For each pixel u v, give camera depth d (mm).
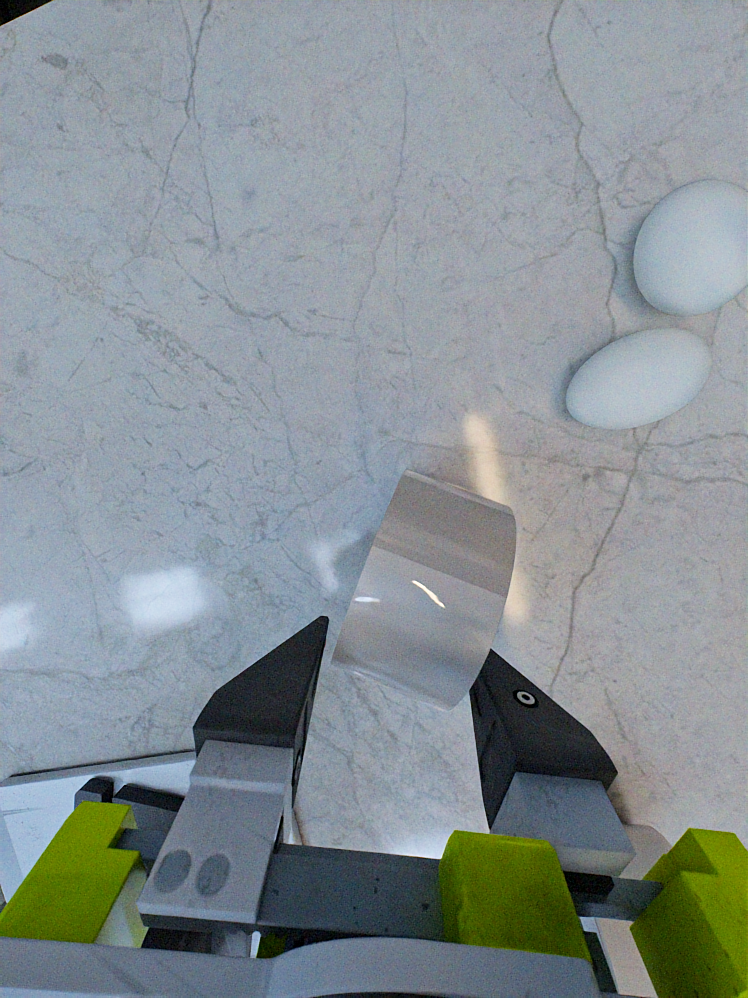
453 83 182
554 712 107
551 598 201
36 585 241
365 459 206
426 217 189
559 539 197
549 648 204
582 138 177
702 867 80
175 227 206
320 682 223
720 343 179
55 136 210
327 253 197
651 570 193
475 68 180
